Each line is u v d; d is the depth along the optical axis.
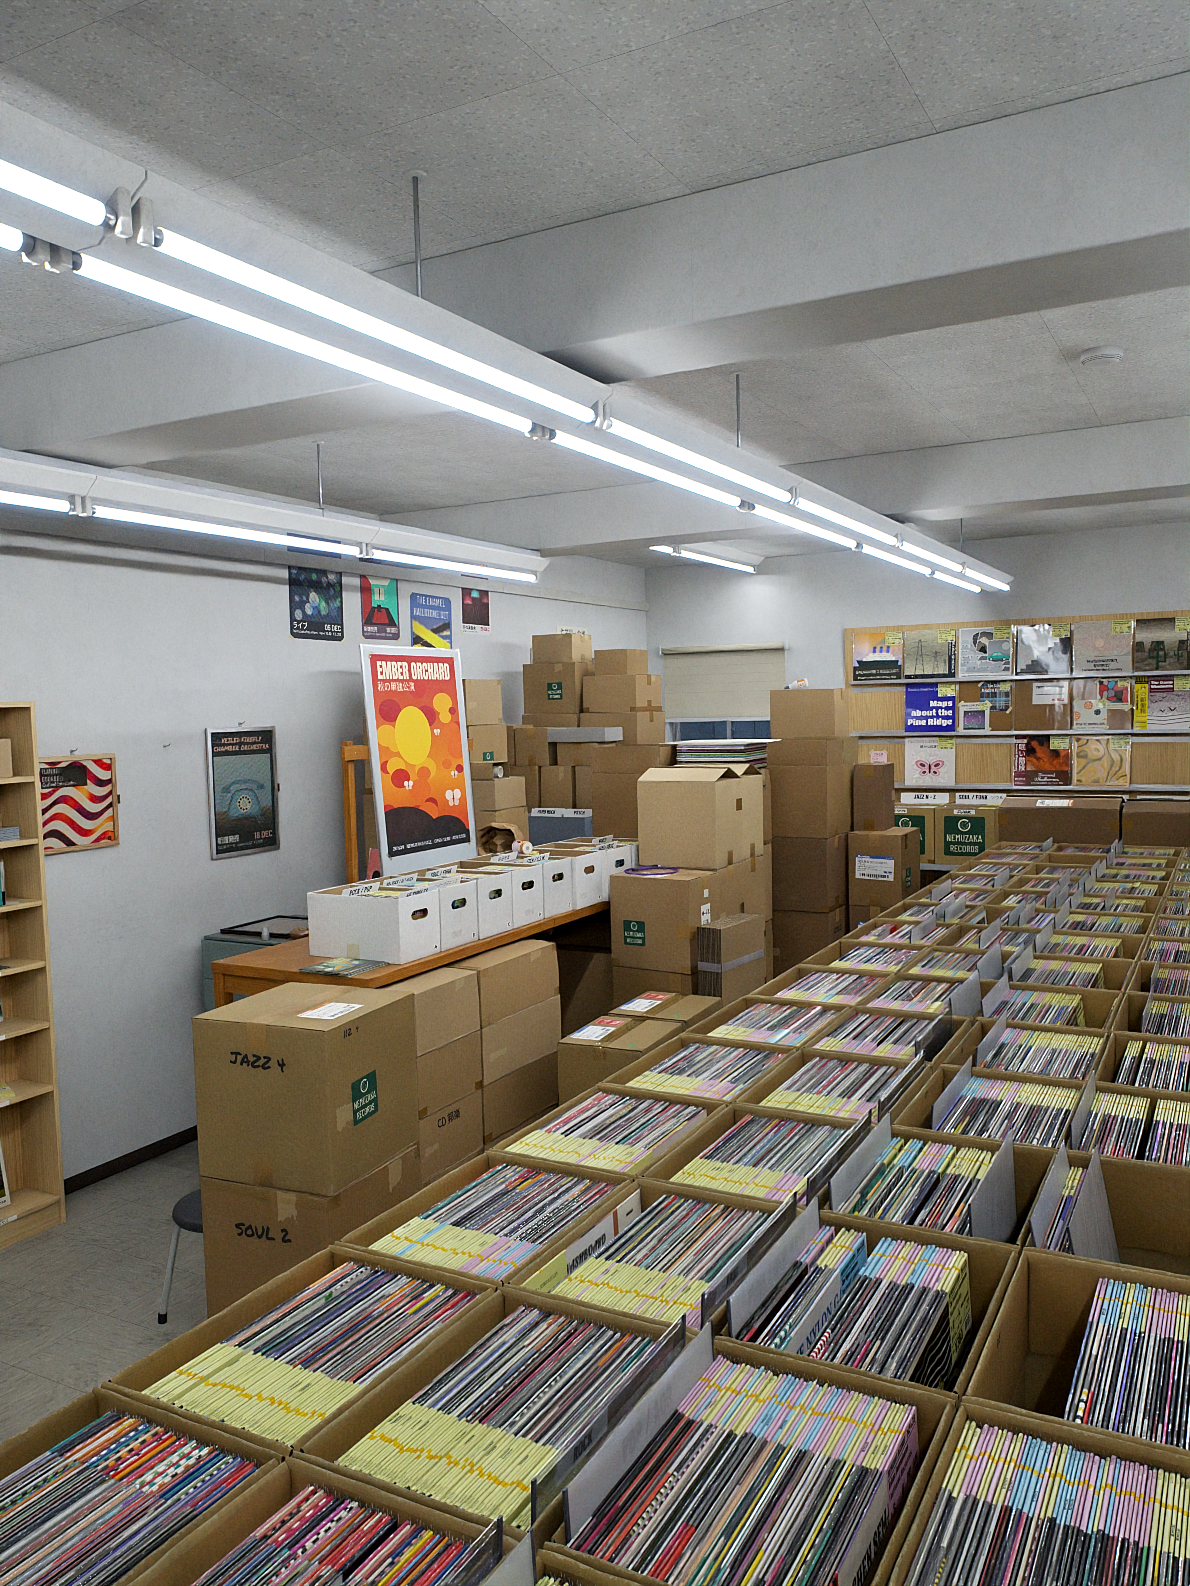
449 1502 1.012
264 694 5.258
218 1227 2.613
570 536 5.426
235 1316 1.338
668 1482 1.028
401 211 2.328
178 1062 4.864
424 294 2.581
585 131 2.023
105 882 4.541
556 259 2.423
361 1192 2.579
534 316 2.457
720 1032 2.435
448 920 3.829
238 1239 2.592
